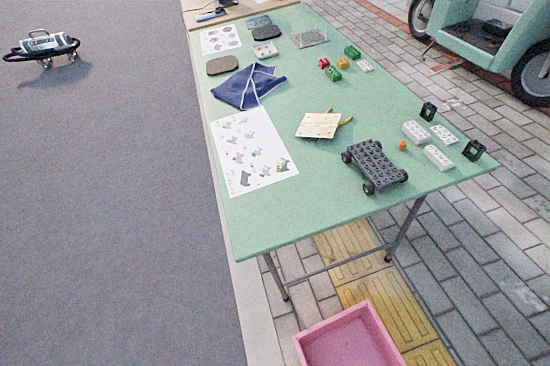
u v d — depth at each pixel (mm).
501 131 1568
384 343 864
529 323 976
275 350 1009
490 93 1795
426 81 1970
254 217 541
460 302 1036
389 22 2675
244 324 1080
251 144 681
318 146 647
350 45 904
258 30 1115
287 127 706
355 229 1291
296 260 1226
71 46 2885
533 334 954
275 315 1088
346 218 513
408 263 1153
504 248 1145
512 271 1087
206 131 1914
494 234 1190
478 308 1018
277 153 648
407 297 1072
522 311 998
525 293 1033
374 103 726
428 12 2152
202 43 1125
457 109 1736
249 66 890
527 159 1421
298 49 982
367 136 648
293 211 539
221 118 769
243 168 631
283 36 1070
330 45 971
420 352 956
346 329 1021
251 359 1000
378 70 827
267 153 653
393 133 644
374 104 723
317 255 1229
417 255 1170
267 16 1224
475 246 1165
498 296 1037
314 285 1145
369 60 871
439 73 2015
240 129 725
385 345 862
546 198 1271
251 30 1149
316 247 1256
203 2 1480
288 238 502
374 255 1198
